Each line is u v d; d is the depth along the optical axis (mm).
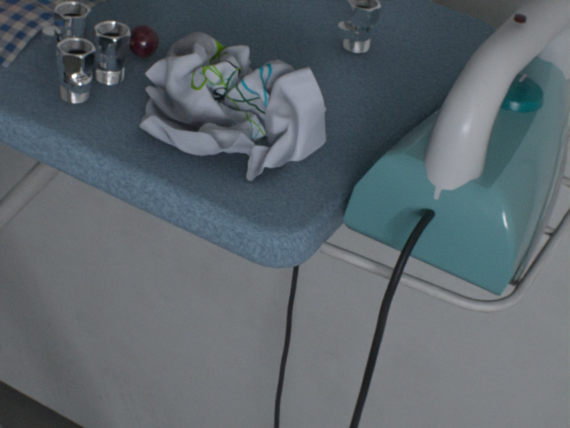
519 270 811
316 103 858
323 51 981
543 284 1274
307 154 850
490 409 1393
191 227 817
